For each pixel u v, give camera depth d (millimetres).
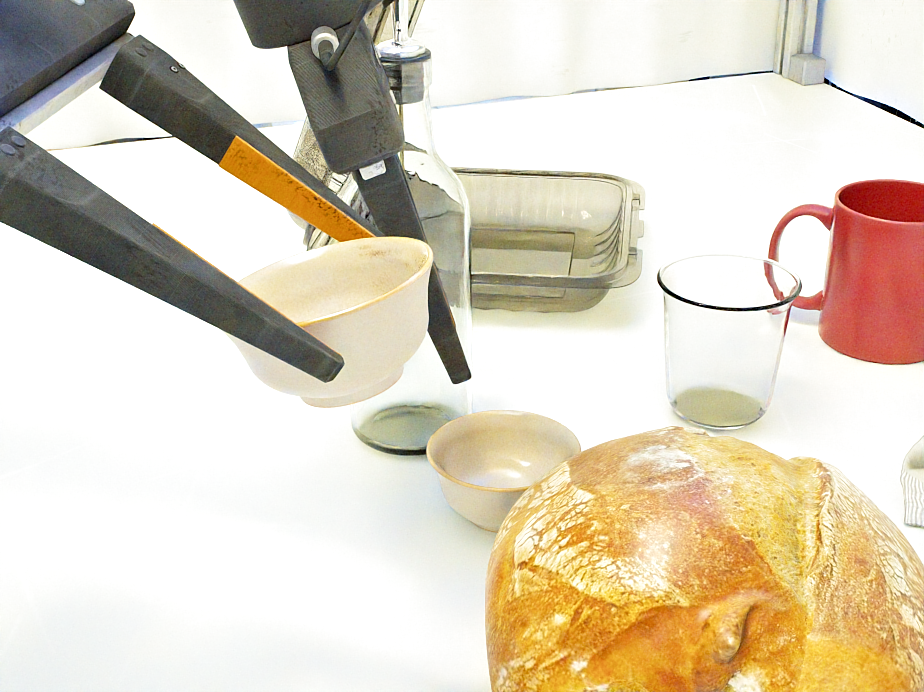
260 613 626
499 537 594
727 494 534
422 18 1324
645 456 566
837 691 499
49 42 434
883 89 1357
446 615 624
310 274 490
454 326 610
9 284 972
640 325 901
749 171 1178
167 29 1243
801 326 897
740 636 493
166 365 855
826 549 523
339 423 786
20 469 743
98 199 401
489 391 819
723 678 496
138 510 705
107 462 749
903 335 835
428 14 1324
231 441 768
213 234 1056
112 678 587
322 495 717
